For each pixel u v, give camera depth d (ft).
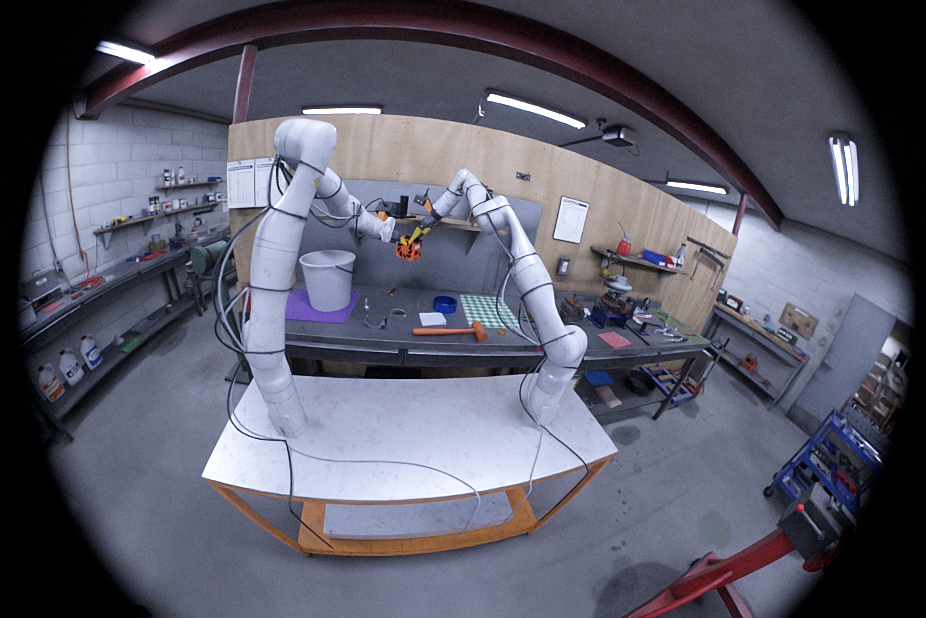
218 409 3.998
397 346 3.279
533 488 4.127
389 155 3.839
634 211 5.010
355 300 4.078
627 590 2.042
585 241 5.176
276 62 3.963
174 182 5.224
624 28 2.295
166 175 4.711
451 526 2.747
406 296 4.562
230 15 1.584
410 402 2.384
